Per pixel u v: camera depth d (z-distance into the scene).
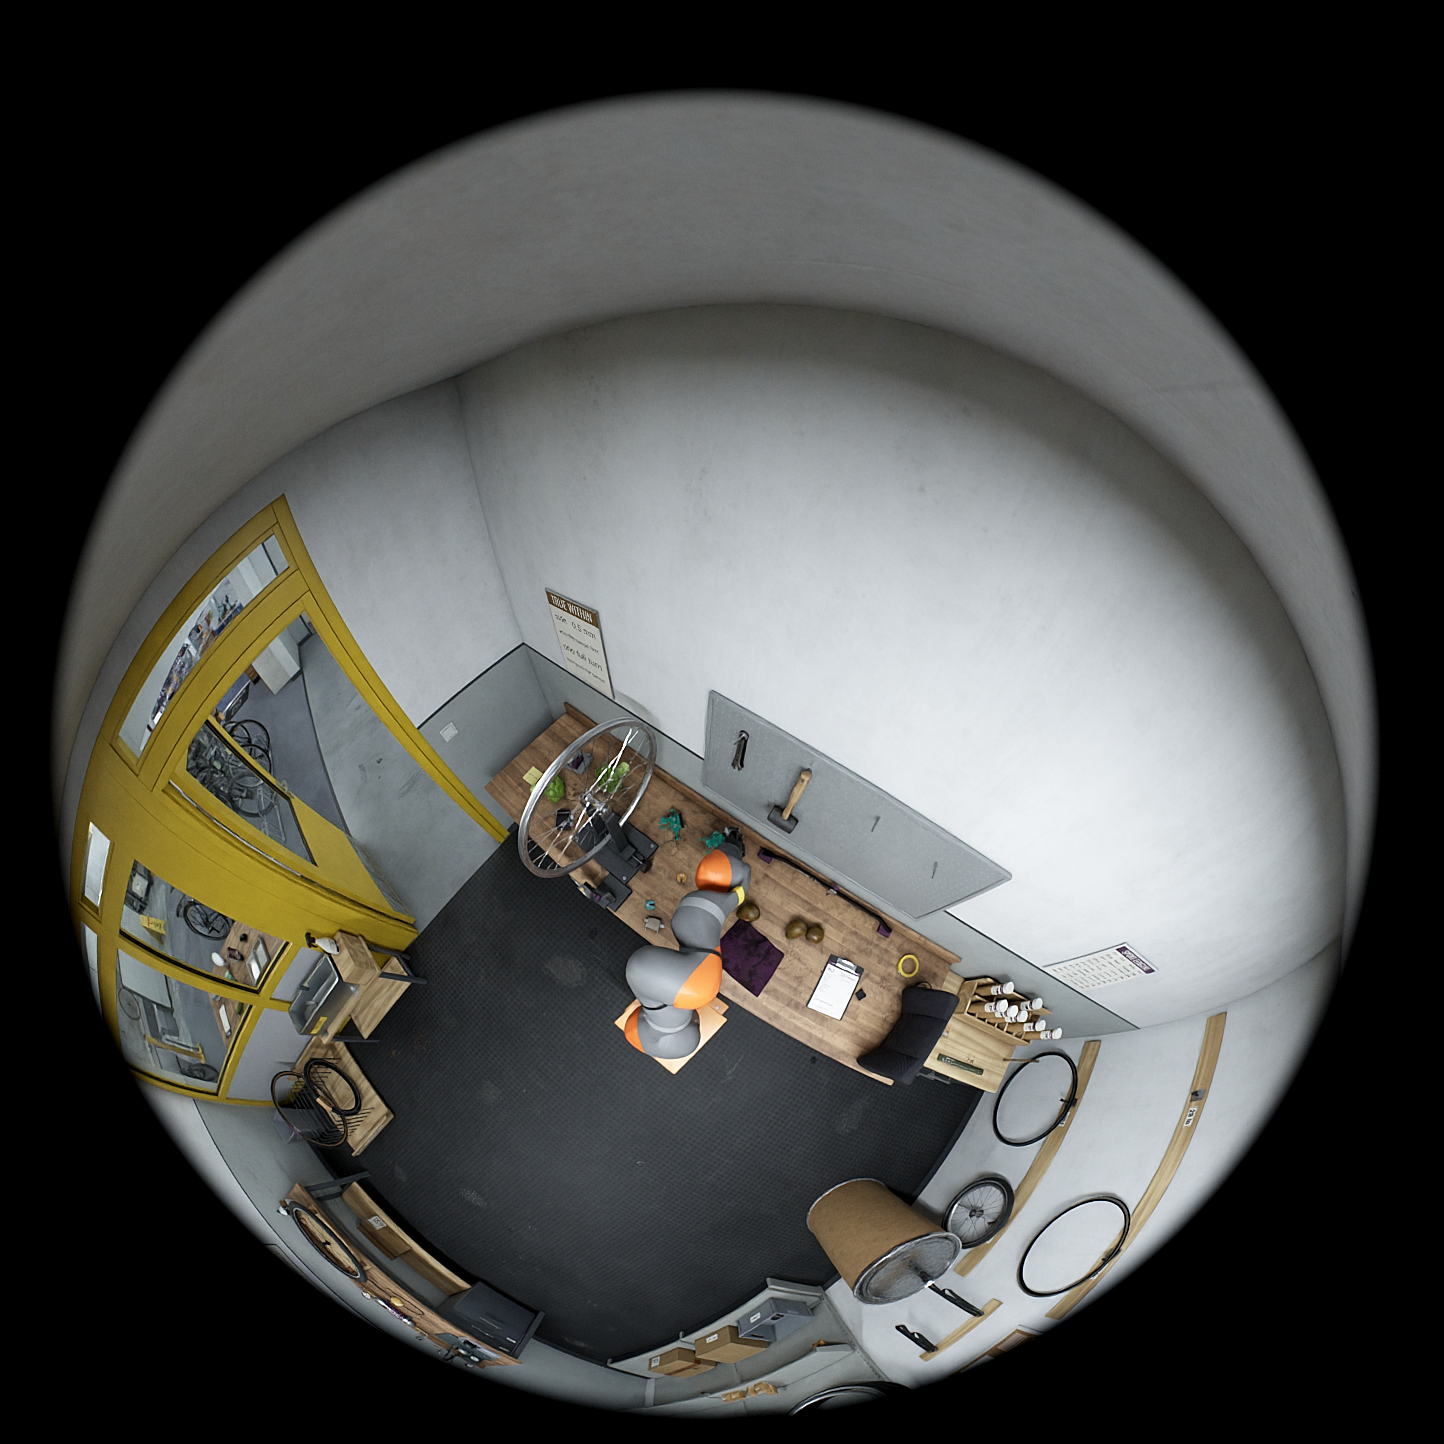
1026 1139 0.771
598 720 1.804
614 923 2.181
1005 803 0.696
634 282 0.201
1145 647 0.304
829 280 0.162
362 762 2.643
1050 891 0.732
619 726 1.108
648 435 0.603
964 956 1.232
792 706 0.945
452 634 1.360
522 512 1.014
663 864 1.533
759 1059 1.743
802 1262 0.738
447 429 0.778
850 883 1.391
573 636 1.365
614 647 1.260
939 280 0.088
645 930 1.372
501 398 0.665
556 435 0.705
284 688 3.159
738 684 1.013
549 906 2.197
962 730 0.668
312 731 2.784
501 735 1.949
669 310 0.350
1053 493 0.290
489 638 1.554
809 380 0.380
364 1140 0.759
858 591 0.623
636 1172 1.238
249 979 0.748
